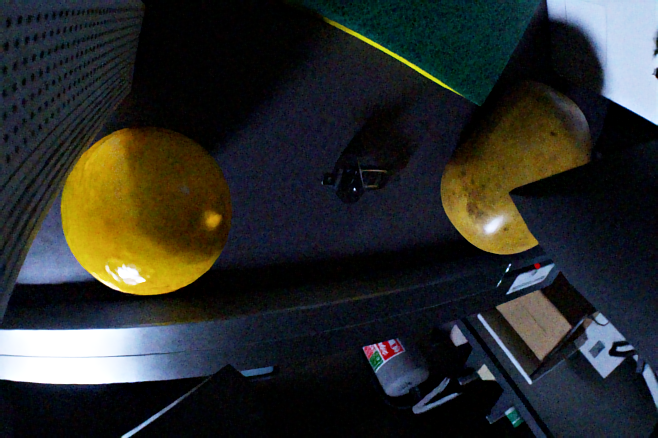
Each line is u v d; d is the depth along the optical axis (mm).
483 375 1120
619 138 1502
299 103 141
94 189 76
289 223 177
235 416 71
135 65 104
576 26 136
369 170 160
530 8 112
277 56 125
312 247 193
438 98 164
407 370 1110
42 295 139
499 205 141
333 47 131
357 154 167
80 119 51
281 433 2626
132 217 77
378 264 224
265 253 183
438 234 230
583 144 124
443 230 230
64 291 144
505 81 173
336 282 219
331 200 178
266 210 167
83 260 82
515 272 293
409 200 200
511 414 966
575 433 730
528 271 299
